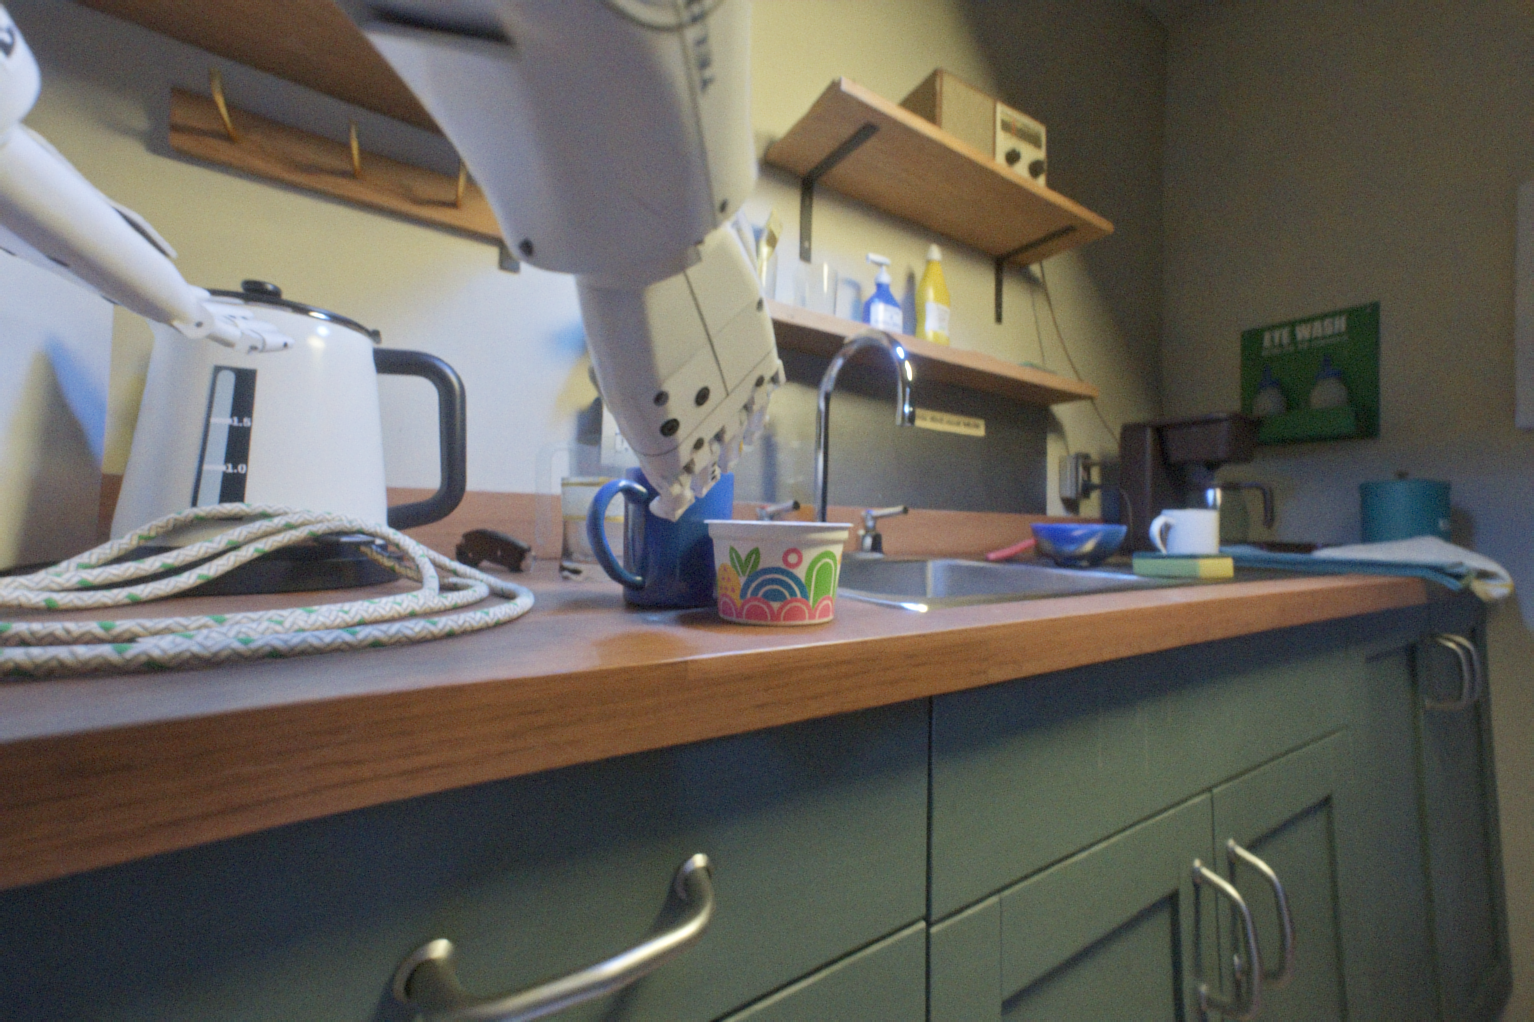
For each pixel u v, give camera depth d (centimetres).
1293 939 57.1
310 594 42.0
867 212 115.9
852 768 34.7
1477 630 121.5
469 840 23.9
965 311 130.9
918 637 33.8
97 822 16.7
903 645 33.1
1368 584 78.2
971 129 107.2
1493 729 124.9
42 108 59.2
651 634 31.0
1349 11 150.1
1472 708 120.0
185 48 64.4
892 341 80.7
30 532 43.8
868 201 114.3
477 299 78.1
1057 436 148.6
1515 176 126.9
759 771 31.3
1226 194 168.0
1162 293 180.3
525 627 31.8
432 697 20.8
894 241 119.6
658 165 13.8
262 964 20.7
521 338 80.9
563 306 84.1
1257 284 160.6
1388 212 141.2
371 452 49.7
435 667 23.2
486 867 24.2
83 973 18.6
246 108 66.6
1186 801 57.2
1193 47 177.9
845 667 30.9
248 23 61.0
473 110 13.9
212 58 65.4
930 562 99.5
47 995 18.2
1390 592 83.0
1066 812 46.2
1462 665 98.0
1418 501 121.0
